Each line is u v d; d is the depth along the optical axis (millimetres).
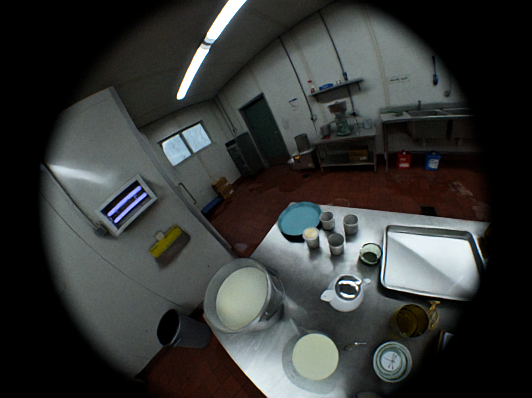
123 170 746
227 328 257
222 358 796
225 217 2944
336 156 2533
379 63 1071
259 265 349
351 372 162
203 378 645
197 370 714
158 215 996
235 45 1394
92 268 557
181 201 1144
